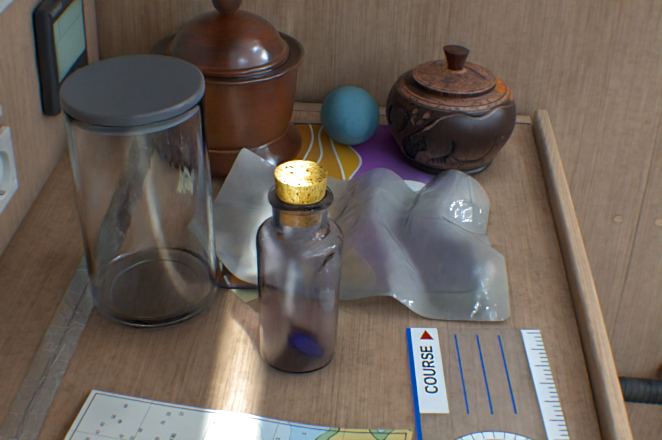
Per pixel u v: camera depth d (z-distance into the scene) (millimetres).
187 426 669
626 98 1094
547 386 719
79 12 969
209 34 927
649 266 1208
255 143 964
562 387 722
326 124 1005
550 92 1097
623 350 1279
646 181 1147
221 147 958
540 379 725
